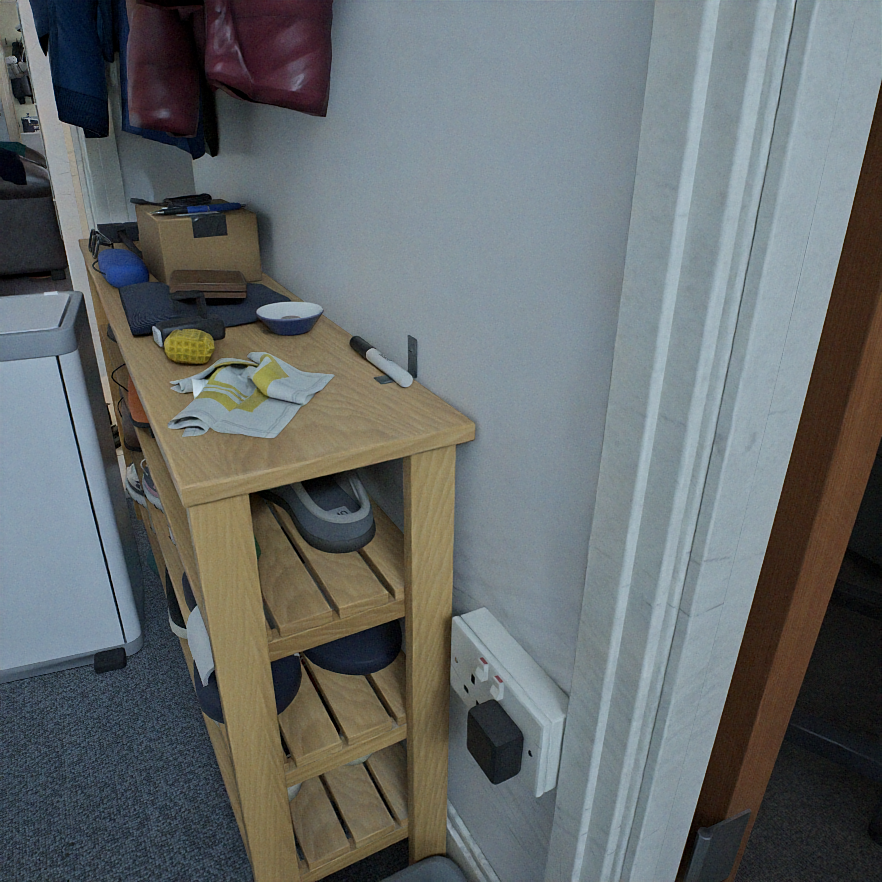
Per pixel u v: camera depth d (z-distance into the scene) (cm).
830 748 91.9
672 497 40.0
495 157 50.3
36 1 93.6
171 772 101.9
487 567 64.4
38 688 115.9
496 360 55.8
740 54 30.5
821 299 38.1
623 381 40.7
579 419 47.9
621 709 48.5
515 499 57.6
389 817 81.6
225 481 50.8
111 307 91.7
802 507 48.8
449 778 84.4
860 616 135.1
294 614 62.9
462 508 66.5
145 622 131.4
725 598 45.7
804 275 36.6
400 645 81.8
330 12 66.5
